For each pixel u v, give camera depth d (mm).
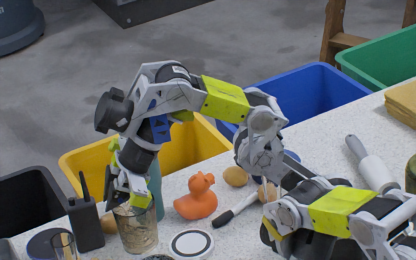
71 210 1500
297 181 1332
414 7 2787
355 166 1702
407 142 1757
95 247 1559
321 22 4368
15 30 4440
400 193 1001
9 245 1564
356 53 2461
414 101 1799
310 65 2398
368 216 970
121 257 1537
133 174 1255
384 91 1952
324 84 2415
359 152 1687
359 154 1683
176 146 2277
